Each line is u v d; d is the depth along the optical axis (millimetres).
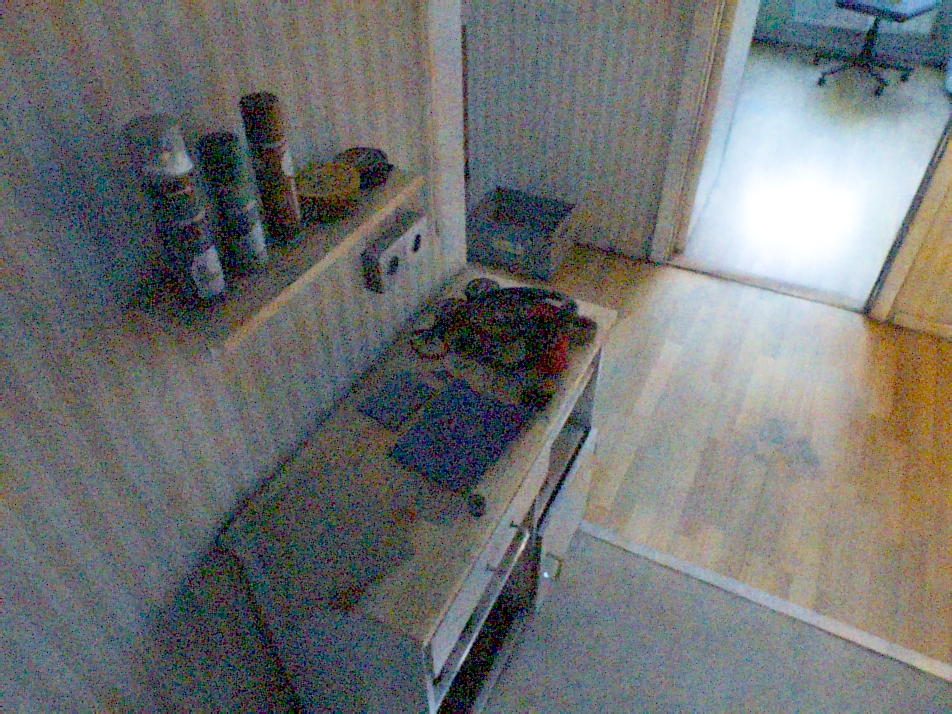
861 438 2292
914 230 2474
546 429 1309
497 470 1239
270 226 925
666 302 2830
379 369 1434
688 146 2674
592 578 1930
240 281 879
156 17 765
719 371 2531
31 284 729
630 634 1811
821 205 3374
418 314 1561
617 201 2950
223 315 829
